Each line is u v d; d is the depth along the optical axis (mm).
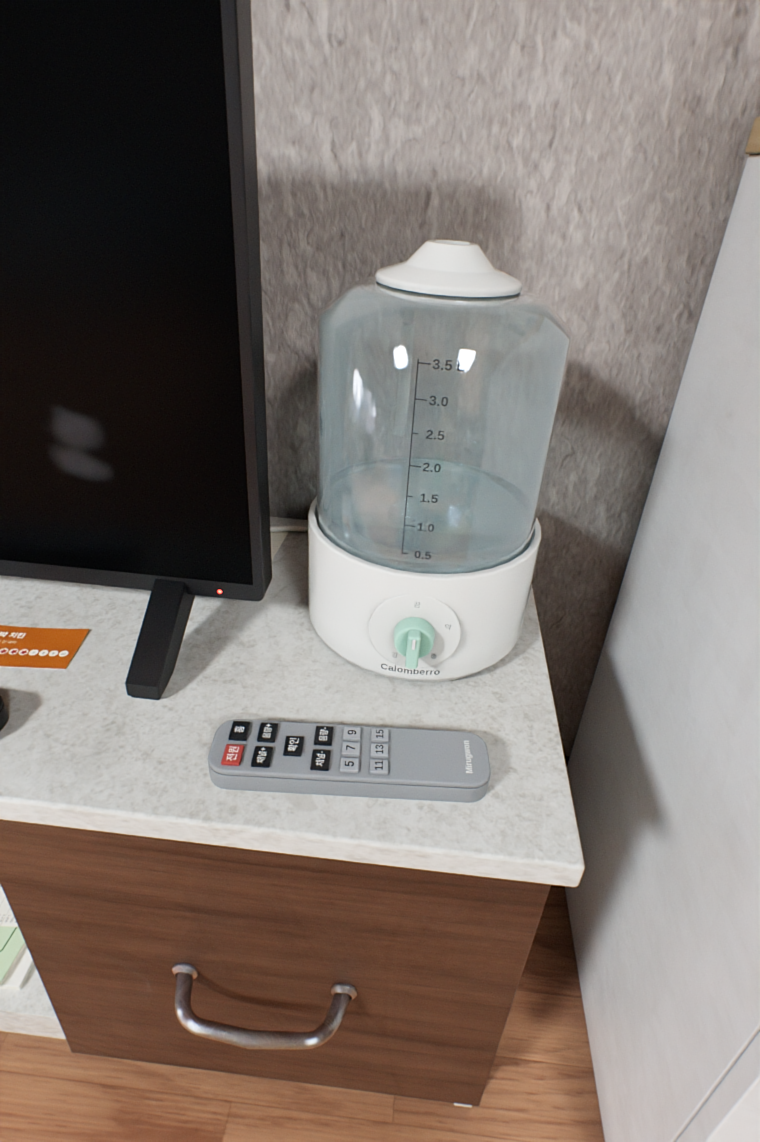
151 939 495
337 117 555
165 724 463
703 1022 467
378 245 604
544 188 569
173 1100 639
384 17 518
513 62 525
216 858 434
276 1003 530
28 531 497
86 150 360
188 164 359
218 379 422
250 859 431
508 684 521
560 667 841
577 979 758
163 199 370
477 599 469
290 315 643
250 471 455
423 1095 596
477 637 490
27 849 448
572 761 878
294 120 559
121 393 433
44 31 334
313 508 529
